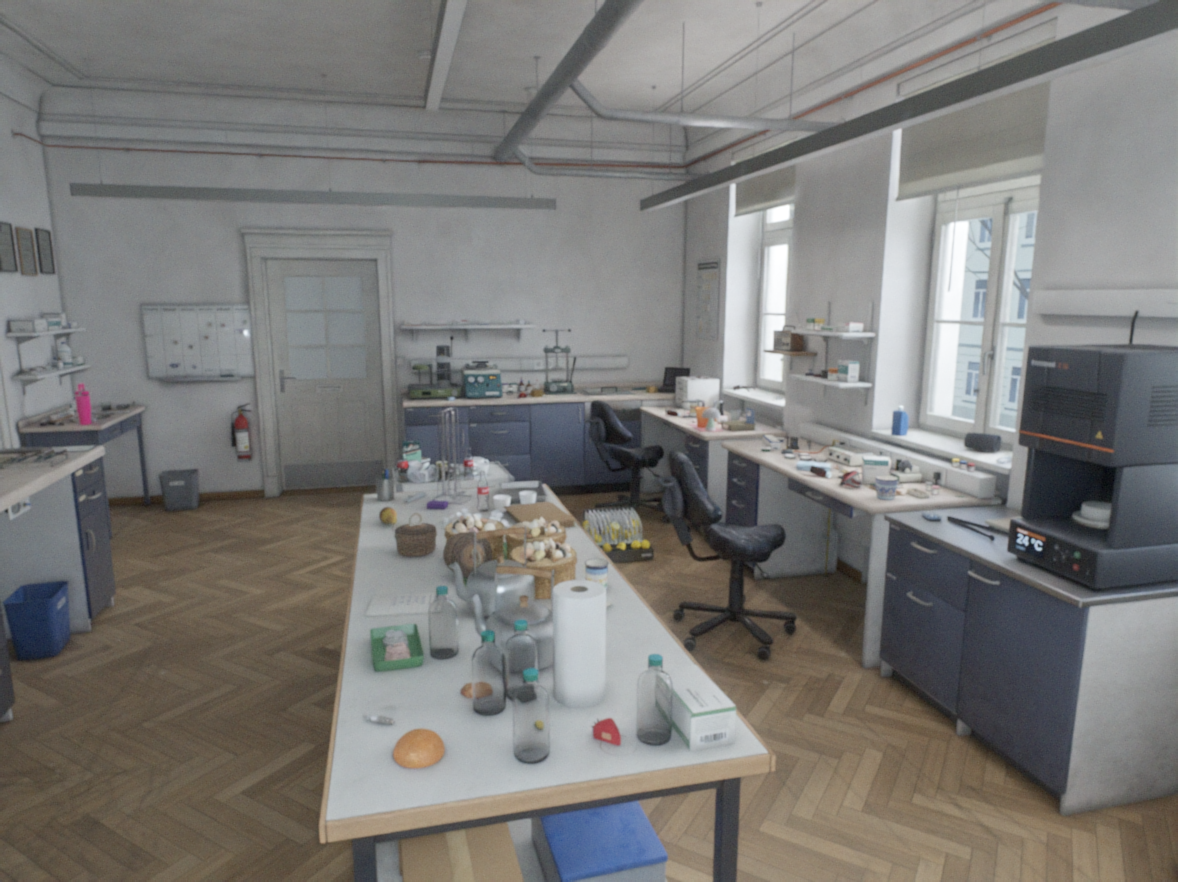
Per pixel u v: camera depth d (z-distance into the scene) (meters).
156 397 6.635
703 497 3.773
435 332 7.105
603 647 1.760
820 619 4.347
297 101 6.347
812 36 4.789
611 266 7.394
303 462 7.227
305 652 3.938
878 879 2.405
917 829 2.631
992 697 2.976
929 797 2.800
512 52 5.108
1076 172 3.256
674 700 1.648
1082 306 3.196
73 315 6.374
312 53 5.132
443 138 6.824
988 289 4.157
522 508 3.294
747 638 4.104
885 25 4.372
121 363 6.523
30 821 2.667
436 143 6.761
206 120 6.345
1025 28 3.479
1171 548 2.633
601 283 7.400
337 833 1.372
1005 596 2.889
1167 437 2.541
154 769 2.961
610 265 7.390
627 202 7.322
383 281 6.899
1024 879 2.405
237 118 6.390
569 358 7.392
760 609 4.486
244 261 6.612
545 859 2.092
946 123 4.038
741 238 6.611
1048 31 3.375
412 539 2.738
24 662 3.827
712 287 6.921
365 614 2.266
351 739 1.625
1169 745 2.765
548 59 5.257
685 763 1.543
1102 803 2.735
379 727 1.671
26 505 3.515
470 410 6.660
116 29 4.675
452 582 2.521
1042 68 2.415
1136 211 3.004
